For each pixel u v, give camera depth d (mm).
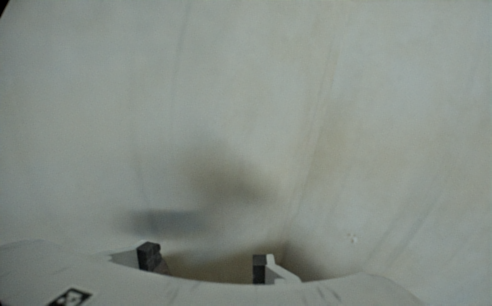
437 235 253
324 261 440
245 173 243
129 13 64
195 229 198
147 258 72
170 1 80
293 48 213
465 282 210
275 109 240
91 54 57
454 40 180
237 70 164
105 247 99
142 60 88
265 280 87
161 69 103
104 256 50
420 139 258
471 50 167
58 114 52
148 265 72
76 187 72
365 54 287
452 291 227
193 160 165
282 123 267
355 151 342
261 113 222
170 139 135
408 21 218
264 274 88
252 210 293
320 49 262
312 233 449
